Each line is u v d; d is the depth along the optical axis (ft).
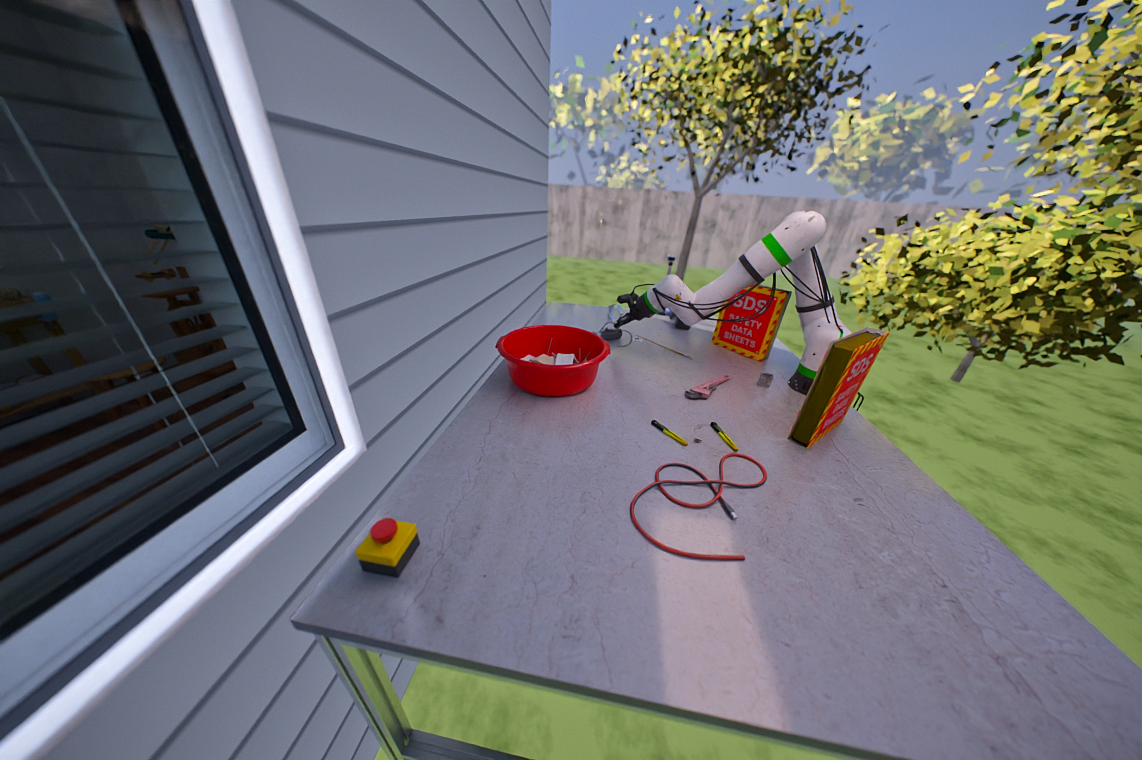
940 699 1.512
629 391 3.858
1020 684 1.577
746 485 2.596
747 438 3.179
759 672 1.564
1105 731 1.445
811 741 1.394
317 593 1.764
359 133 2.070
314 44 1.725
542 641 1.627
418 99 2.582
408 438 2.984
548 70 5.997
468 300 3.862
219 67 1.320
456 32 2.987
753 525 2.298
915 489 2.693
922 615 1.831
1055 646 1.730
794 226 3.457
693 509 2.392
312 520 2.059
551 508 2.333
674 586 1.898
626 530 2.208
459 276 3.577
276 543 1.840
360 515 2.482
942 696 1.522
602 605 1.788
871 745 1.367
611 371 4.294
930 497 2.623
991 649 1.702
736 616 1.775
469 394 4.204
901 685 1.549
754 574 1.987
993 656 1.674
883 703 1.488
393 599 1.758
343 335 2.130
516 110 4.667
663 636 1.674
